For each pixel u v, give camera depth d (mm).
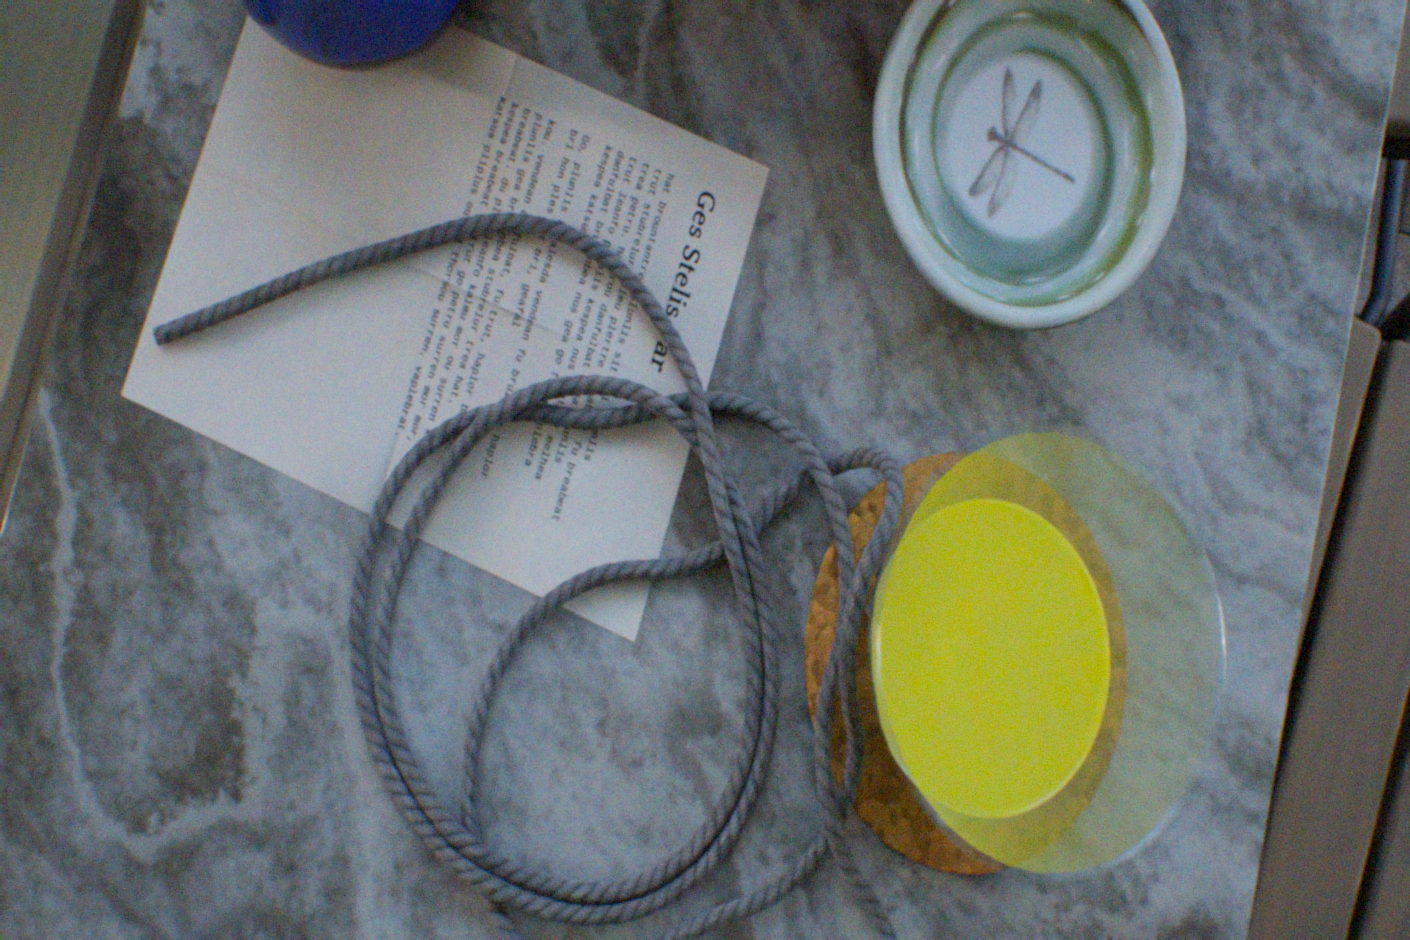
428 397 384
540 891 363
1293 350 382
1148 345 383
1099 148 380
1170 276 385
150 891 370
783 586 376
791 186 390
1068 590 338
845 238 388
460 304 387
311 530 380
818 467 369
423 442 377
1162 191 366
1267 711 370
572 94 394
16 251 536
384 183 391
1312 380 381
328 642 377
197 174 393
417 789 365
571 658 375
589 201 390
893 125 372
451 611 377
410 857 370
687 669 374
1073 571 338
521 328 386
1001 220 379
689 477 380
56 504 382
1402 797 683
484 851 360
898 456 380
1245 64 392
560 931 367
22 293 525
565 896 363
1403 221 1482
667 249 388
